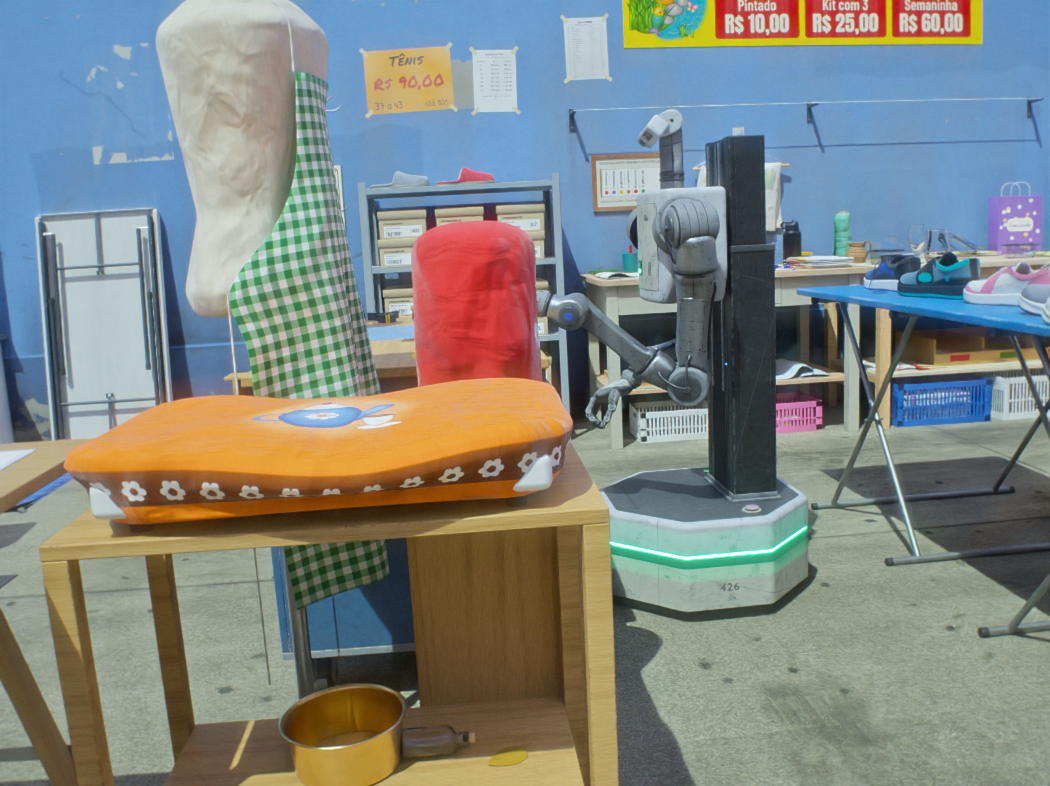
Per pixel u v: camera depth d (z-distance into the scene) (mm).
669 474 2654
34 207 4393
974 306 2202
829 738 1704
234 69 1316
